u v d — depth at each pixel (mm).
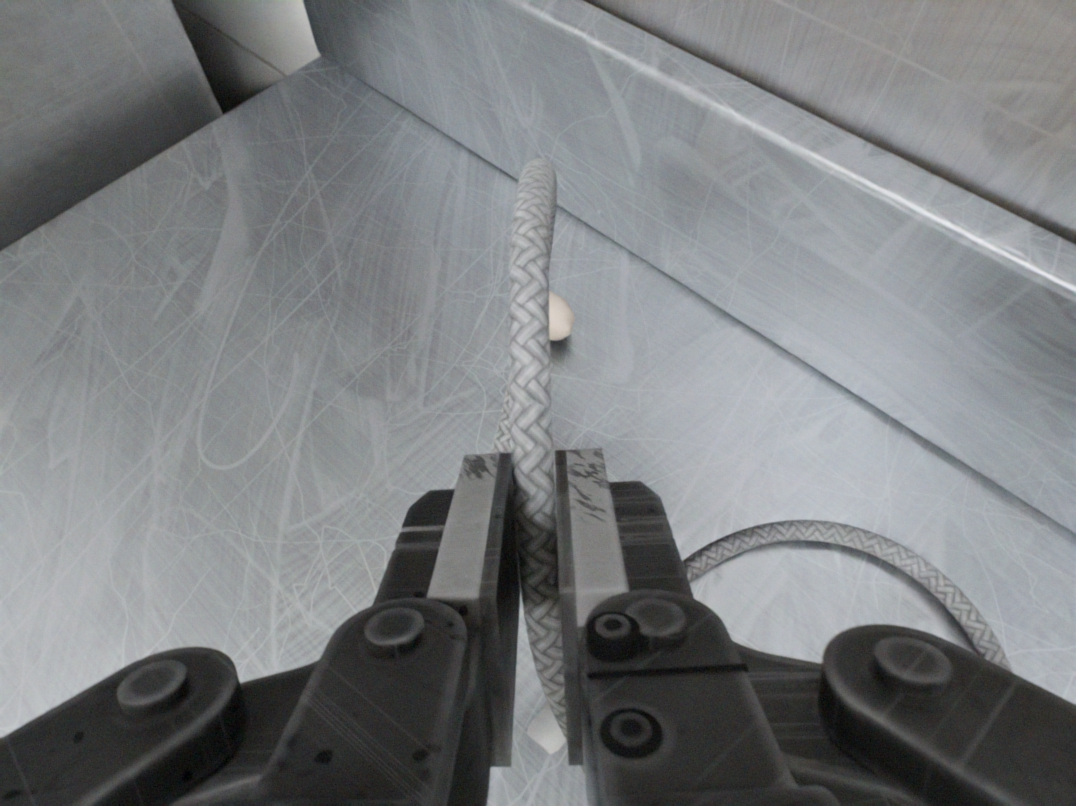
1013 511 201
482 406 222
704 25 188
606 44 197
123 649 188
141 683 55
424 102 276
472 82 247
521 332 94
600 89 207
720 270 223
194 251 256
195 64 294
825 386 222
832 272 193
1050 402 173
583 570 70
